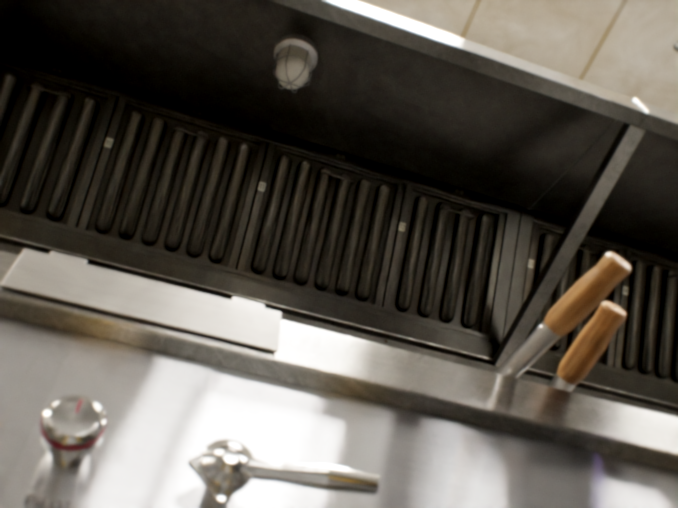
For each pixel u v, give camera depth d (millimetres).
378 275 2182
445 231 2251
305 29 1757
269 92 1964
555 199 2219
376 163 2229
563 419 675
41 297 574
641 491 659
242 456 488
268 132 2155
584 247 2376
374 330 2116
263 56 1851
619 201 2189
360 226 2183
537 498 605
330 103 1972
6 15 1837
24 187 1942
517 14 2827
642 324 2392
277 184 2144
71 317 573
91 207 1977
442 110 1942
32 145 1992
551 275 2007
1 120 1965
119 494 475
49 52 1933
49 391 525
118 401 539
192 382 581
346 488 494
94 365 560
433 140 2052
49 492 459
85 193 1980
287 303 2063
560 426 665
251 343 606
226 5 1723
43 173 1964
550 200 2226
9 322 568
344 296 2141
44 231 1925
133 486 484
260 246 2088
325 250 2136
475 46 1710
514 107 1900
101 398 536
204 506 490
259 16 1740
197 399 568
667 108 3080
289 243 2115
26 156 1981
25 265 591
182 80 1964
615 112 1755
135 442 514
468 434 643
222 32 1798
